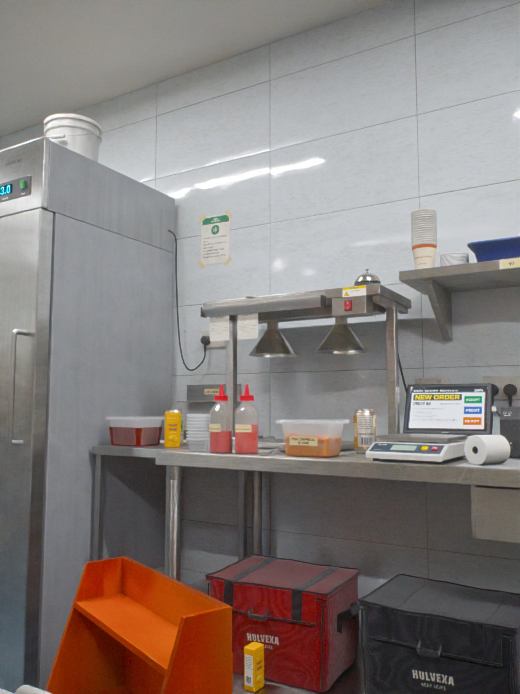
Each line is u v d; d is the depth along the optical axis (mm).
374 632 1614
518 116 1977
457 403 1843
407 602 1648
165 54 2584
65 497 2058
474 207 2025
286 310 2080
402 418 2090
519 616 1529
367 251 2207
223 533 2421
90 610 1581
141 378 2414
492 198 1998
